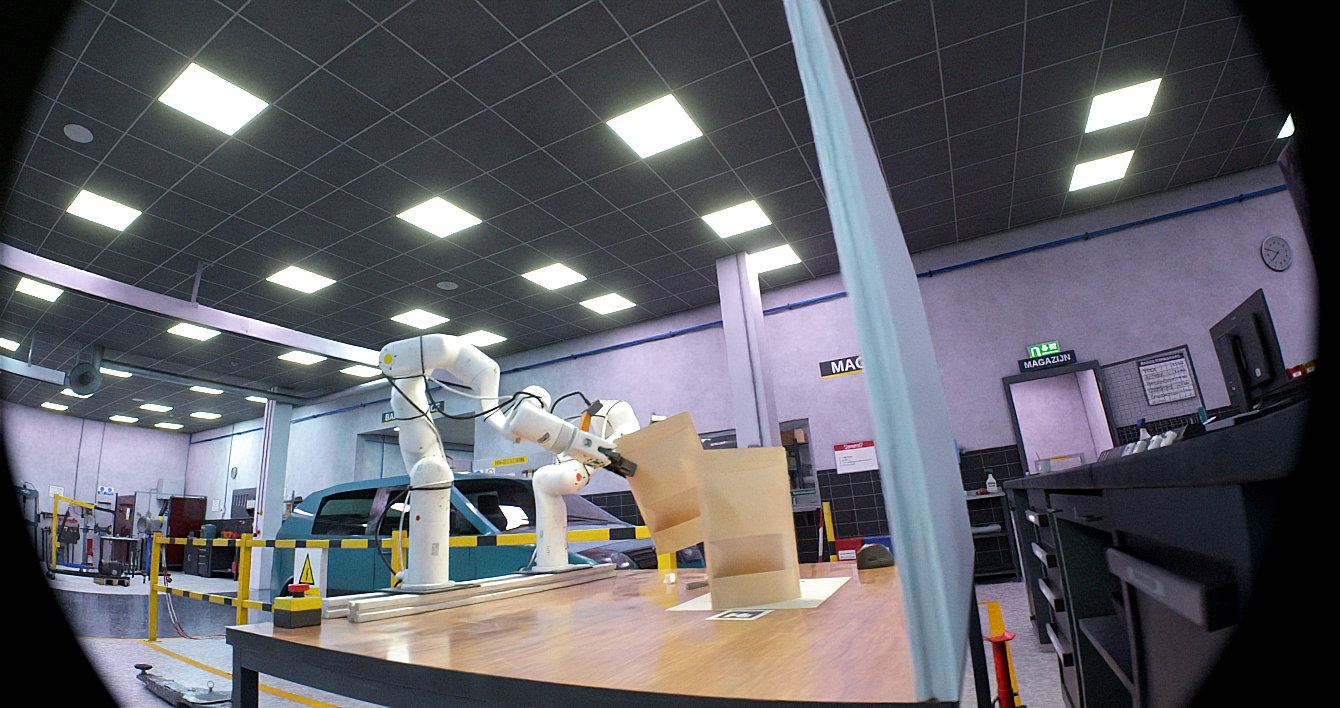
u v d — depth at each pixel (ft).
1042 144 16.352
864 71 13.226
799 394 24.305
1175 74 13.275
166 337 26.189
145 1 9.297
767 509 3.719
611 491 27.411
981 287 21.913
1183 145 16.481
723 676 1.996
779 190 18.063
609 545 12.347
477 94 13.074
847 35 12.129
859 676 1.817
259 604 11.909
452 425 44.428
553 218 18.708
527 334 29.718
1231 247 17.792
